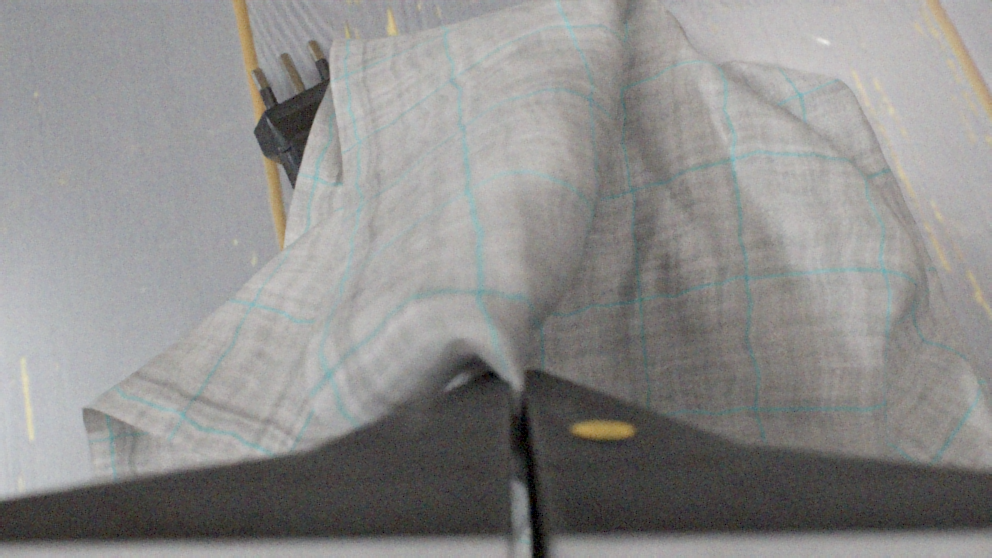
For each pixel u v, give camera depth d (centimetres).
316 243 17.0
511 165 12.0
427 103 16.7
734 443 5.9
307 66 23.2
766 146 16.9
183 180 22.6
